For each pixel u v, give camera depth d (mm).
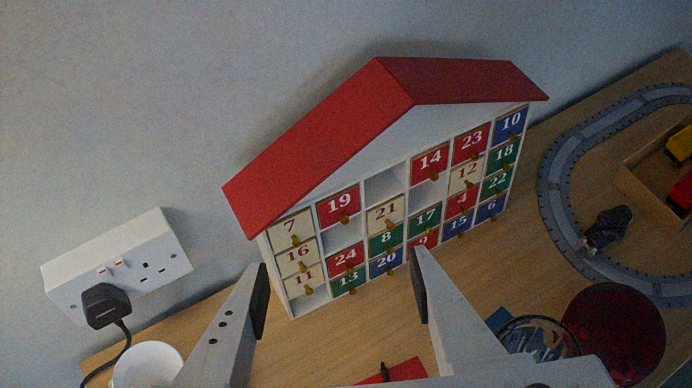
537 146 829
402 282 722
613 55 863
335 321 699
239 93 544
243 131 582
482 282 712
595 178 787
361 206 591
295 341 688
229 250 713
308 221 564
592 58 835
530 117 862
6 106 422
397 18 577
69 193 520
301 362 672
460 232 732
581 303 622
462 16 623
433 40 628
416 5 576
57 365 699
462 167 630
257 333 186
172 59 478
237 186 553
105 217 566
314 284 662
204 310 722
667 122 837
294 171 528
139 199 574
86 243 575
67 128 470
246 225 532
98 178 526
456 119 566
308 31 532
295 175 526
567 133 833
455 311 166
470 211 719
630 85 889
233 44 500
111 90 467
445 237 737
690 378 1329
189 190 602
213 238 680
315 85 587
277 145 548
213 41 487
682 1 861
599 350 584
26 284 571
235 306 184
